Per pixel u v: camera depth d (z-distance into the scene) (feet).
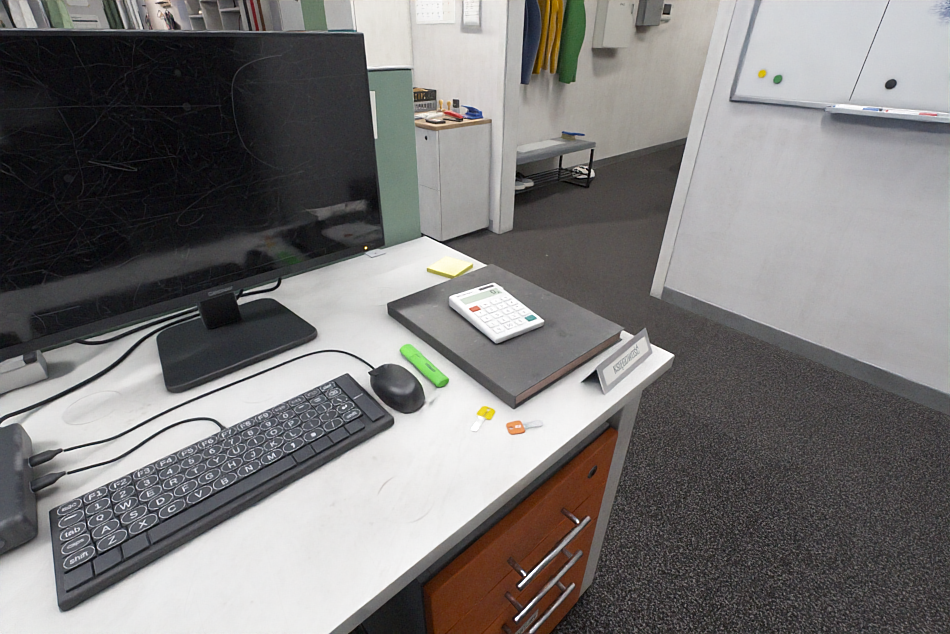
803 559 3.978
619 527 4.229
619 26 13.304
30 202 1.749
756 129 6.024
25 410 2.055
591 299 7.914
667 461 4.892
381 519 1.630
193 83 1.941
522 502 2.225
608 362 2.237
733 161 6.361
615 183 14.241
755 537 4.151
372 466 1.830
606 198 12.904
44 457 1.763
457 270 3.296
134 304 2.119
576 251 9.689
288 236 2.484
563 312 2.708
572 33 12.046
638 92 15.909
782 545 4.087
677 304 7.733
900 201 5.209
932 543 4.111
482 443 1.937
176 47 1.857
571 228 10.857
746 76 5.868
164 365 2.309
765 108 5.871
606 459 2.669
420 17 10.047
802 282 6.232
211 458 1.789
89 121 1.770
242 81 2.057
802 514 4.355
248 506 1.661
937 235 5.076
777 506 4.428
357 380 2.287
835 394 5.831
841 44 5.098
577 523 2.412
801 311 6.364
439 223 9.637
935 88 4.682
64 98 1.700
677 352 6.592
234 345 2.462
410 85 3.315
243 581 1.442
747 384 5.990
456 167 9.343
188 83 1.929
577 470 2.413
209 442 1.858
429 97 10.248
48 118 1.692
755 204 6.338
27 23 7.873
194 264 2.223
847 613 3.606
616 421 2.647
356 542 1.555
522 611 2.330
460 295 2.734
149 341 2.568
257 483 1.690
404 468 1.823
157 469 1.742
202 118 2.011
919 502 4.475
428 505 1.679
